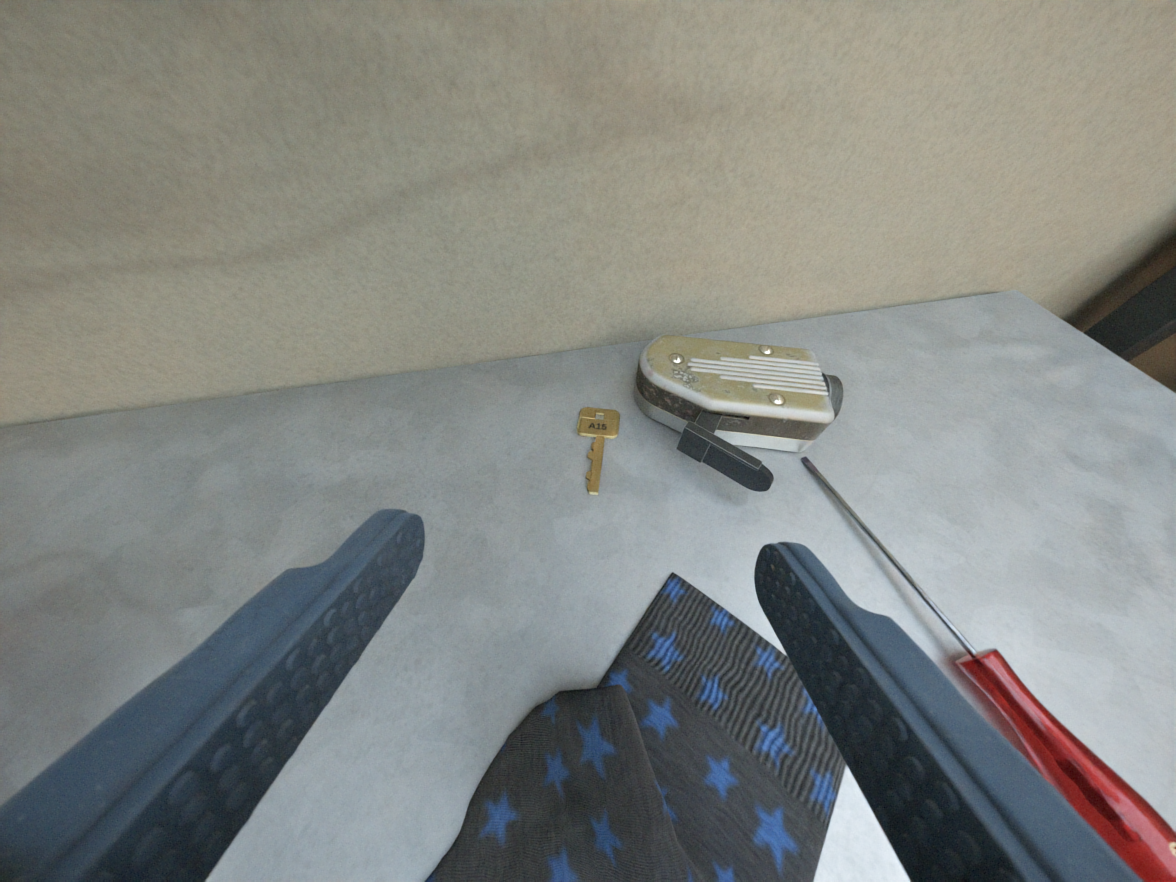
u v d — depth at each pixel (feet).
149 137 0.435
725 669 0.465
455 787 0.401
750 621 0.506
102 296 0.554
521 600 0.514
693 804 0.393
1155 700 0.464
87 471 0.615
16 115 0.400
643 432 0.692
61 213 0.470
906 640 0.231
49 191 0.452
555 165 0.551
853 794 0.406
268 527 0.566
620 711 0.366
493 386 0.751
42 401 0.663
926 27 0.518
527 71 0.463
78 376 0.642
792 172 0.639
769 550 0.331
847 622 0.244
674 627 0.492
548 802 0.383
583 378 0.771
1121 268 1.081
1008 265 0.958
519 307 0.730
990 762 0.167
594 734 0.363
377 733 0.426
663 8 0.445
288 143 0.466
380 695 0.447
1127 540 0.589
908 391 0.772
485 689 0.453
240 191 0.493
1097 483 0.651
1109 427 0.728
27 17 0.354
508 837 0.375
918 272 0.904
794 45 0.501
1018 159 0.718
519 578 0.531
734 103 0.539
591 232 0.643
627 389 0.755
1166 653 0.496
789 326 0.891
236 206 0.504
